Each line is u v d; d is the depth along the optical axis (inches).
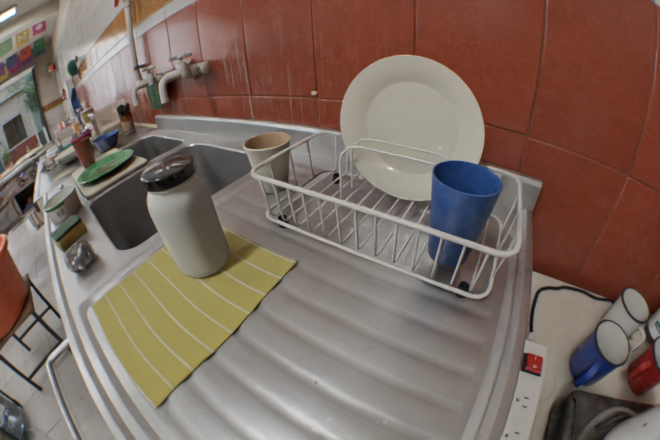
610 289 14.08
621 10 5.18
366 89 14.02
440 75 11.40
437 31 13.25
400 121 14.24
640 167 9.30
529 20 9.67
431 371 8.60
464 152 12.87
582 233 14.23
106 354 8.62
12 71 74.52
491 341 9.20
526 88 12.23
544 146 13.41
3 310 21.15
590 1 6.38
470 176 10.90
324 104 20.91
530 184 14.59
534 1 8.73
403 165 15.53
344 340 9.96
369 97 14.36
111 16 30.68
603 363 8.09
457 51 13.38
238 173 27.34
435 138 13.64
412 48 14.78
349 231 15.18
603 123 10.06
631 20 5.05
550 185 14.37
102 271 12.67
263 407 7.78
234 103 26.39
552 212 15.13
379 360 9.18
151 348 9.26
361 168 16.60
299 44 18.69
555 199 14.57
